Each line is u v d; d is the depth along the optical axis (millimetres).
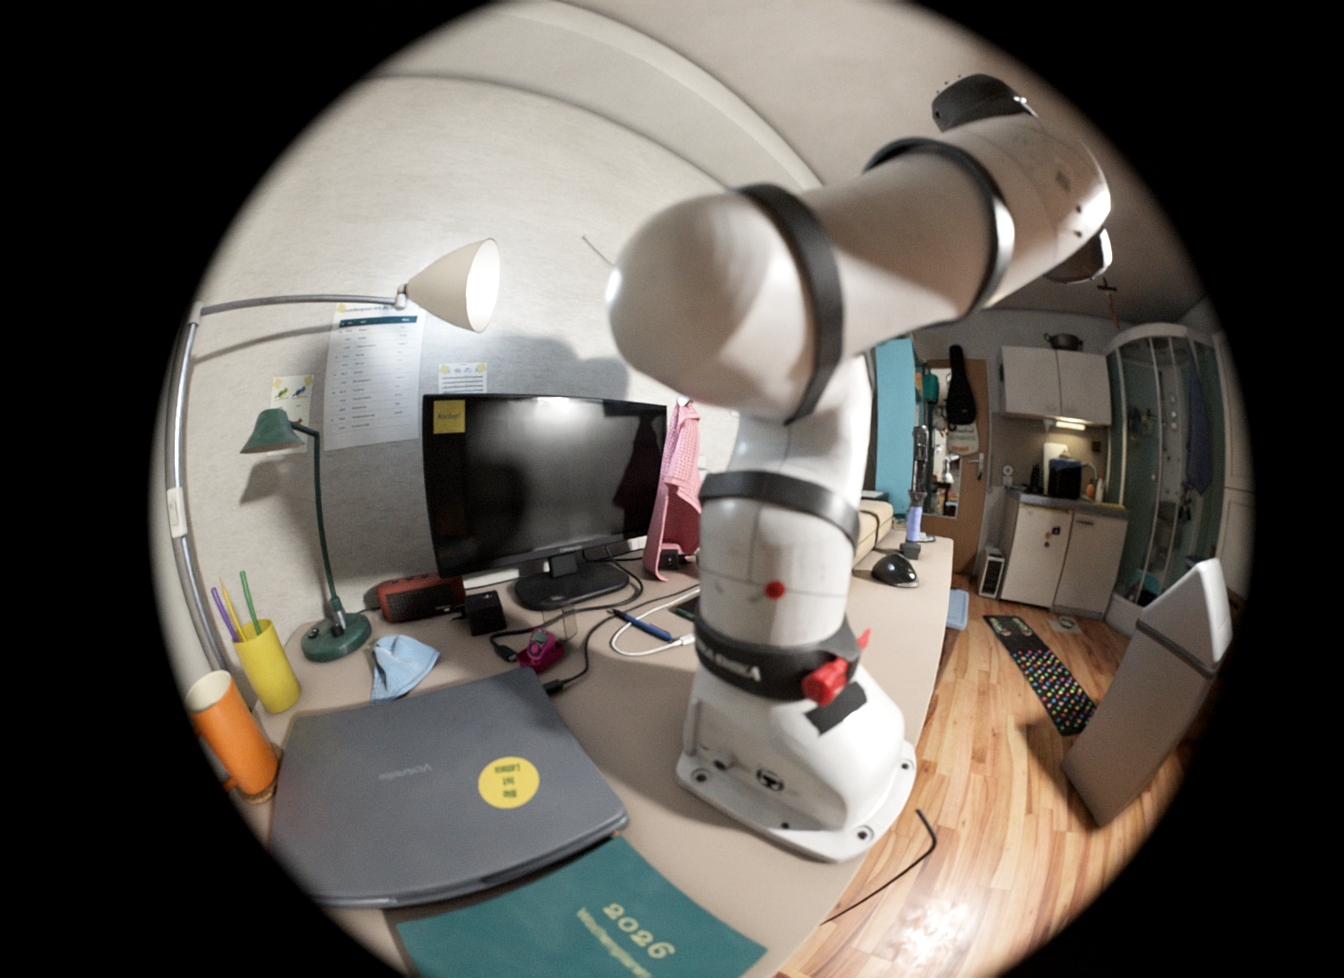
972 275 92
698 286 91
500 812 125
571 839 120
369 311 307
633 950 52
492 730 200
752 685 178
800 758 153
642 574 663
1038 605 1487
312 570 293
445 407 363
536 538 505
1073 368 1150
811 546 166
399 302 305
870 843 117
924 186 73
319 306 215
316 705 137
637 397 812
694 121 529
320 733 100
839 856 113
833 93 404
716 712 191
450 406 369
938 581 563
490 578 591
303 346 216
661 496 589
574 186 522
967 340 1942
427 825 89
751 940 61
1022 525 1517
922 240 87
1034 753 511
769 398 145
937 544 829
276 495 224
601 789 166
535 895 76
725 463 1108
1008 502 1857
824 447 198
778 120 614
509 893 71
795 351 117
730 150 676
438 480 373
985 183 51
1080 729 457
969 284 96
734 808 165
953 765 642
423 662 284
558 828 126
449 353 459
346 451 340
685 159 728
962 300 106
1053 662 899
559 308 608
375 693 205
